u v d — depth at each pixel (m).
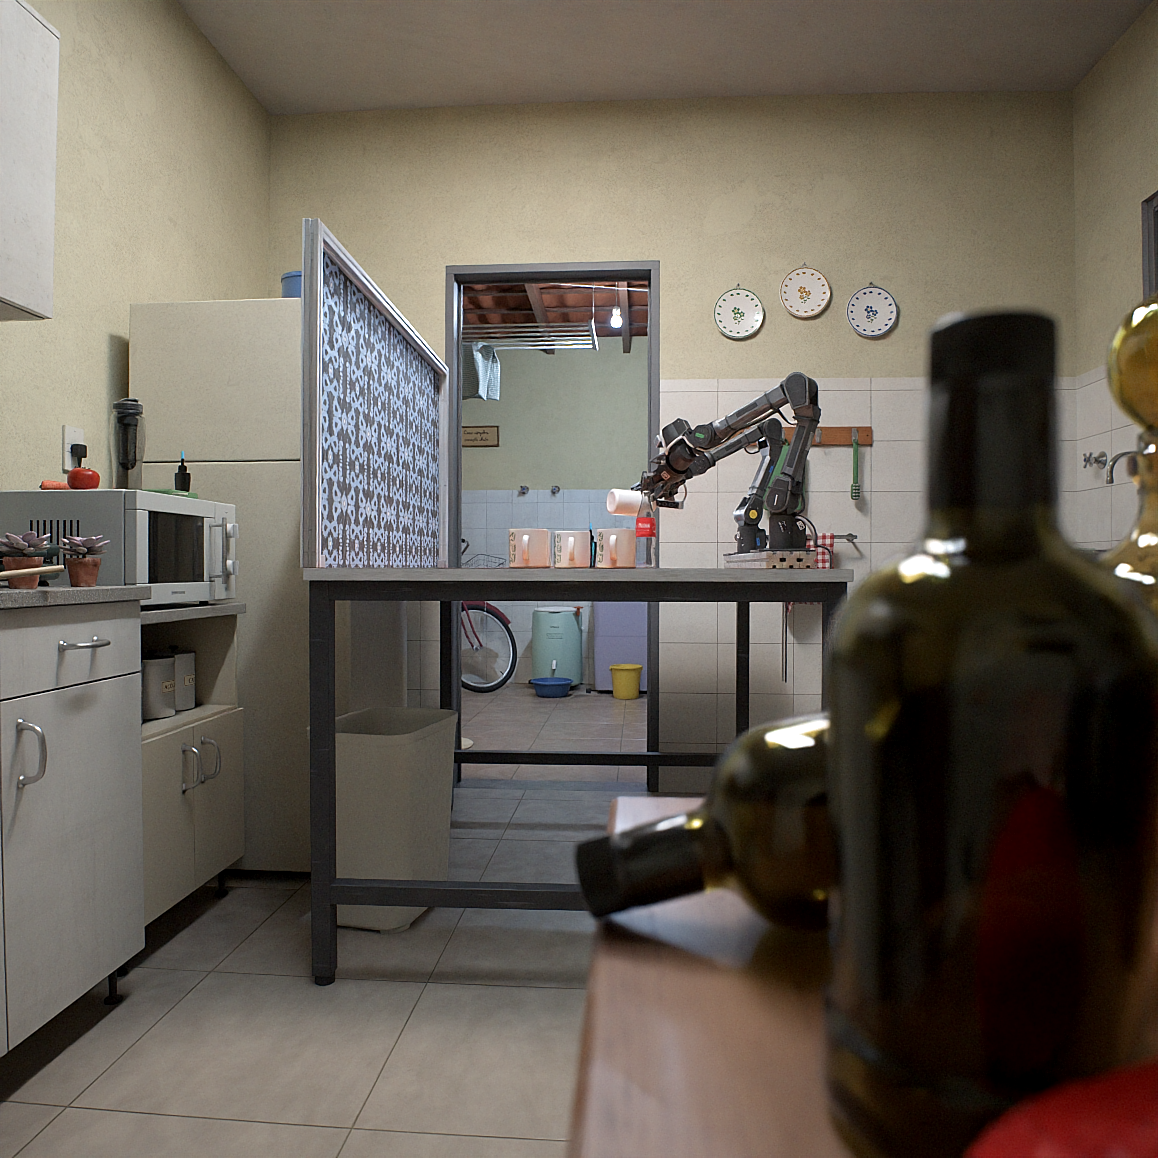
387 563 2.442
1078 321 3.249
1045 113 3.269
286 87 3.284
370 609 2.550
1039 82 3.211
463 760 3.113
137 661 1.730
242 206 3.257
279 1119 1.351
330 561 1.958
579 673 6.226
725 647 3.371
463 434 6.613
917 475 3.313
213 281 3.042
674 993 0.277
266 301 2.378
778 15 2.844
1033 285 3.277
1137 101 2.820
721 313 3.354
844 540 3.335
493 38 2.982
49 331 2.182
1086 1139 0.127
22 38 1.638
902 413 3.315
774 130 3.345
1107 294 3.038
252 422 2.383
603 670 6.018
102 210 2.393
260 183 3.410
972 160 3.291
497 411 6.609
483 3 2.790
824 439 3.324
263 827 2.388
